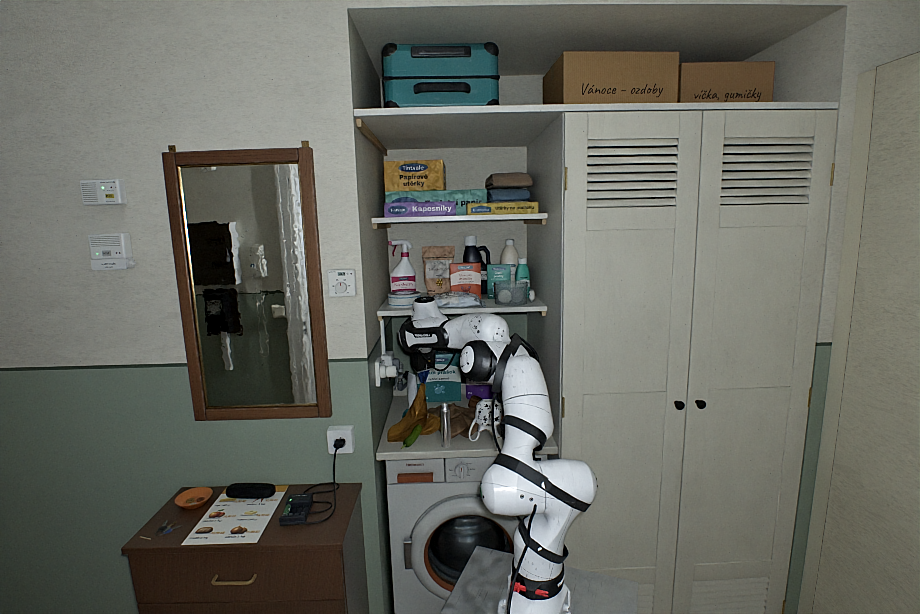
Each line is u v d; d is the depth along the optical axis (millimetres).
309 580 1328
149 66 1387
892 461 1332
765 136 1460
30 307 1501
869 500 1411
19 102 1395
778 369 1598
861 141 1431
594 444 1629
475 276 1966
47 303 1500
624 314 1553
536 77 2075
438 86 1482
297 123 1424
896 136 1290
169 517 1432
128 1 1355
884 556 1359
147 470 1604
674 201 1496
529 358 1144
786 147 1479
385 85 1512
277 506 1482
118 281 1493
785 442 1639
